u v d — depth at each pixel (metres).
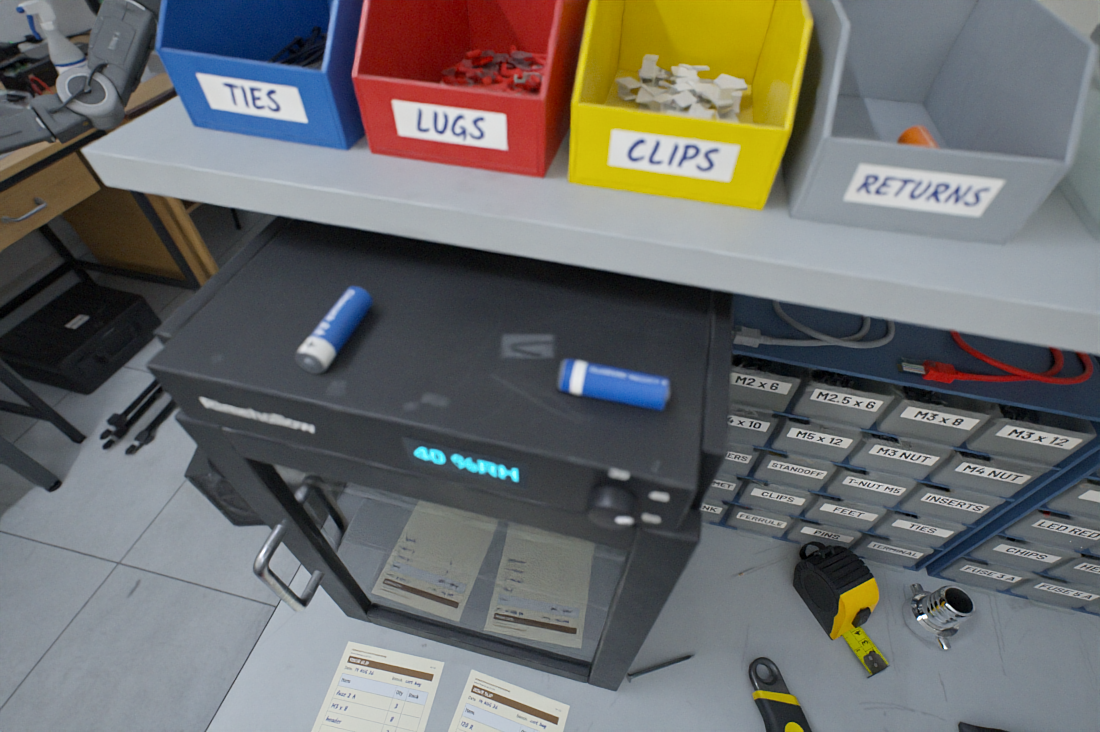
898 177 0.240
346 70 0.283
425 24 0.322
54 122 1.100
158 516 1.538
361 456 0.273
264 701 0.524
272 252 0.317
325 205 0.280
